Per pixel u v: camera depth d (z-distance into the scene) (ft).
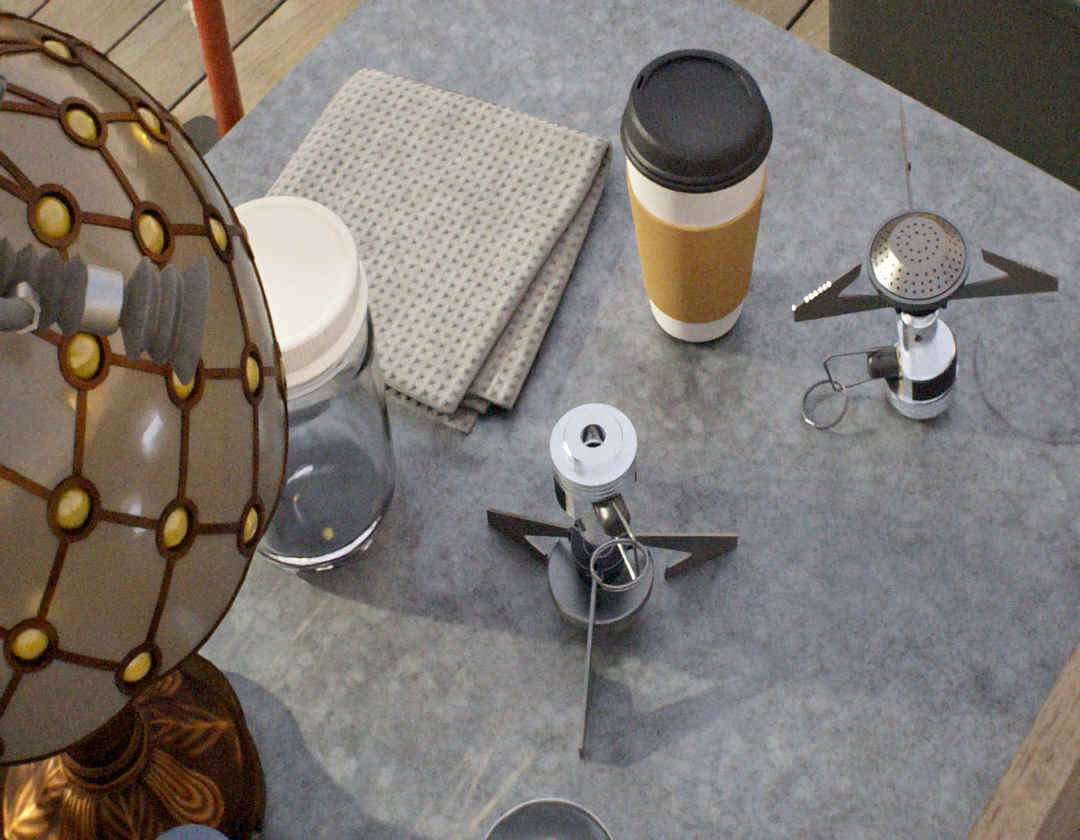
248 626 2.523
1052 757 1.996
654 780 2.353
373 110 3.026
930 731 2.365
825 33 7.489
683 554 2.545
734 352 2.740
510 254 2.828
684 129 2.502
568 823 2.244
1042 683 2.392
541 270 2.819
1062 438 2.613
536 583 2.534
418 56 3.150
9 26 1.704
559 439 2.287
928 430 2.637
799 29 7.511
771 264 2.833
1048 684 2.390
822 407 2.672
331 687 2.460
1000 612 2.458
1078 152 4.718
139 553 1.652
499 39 3.161
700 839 2.302
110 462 1.607
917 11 4.819
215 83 6.774
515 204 2.889
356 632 2.507
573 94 3.072
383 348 2.737
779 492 2.593
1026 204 2.873
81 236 1.594
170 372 1.647
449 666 2.468
